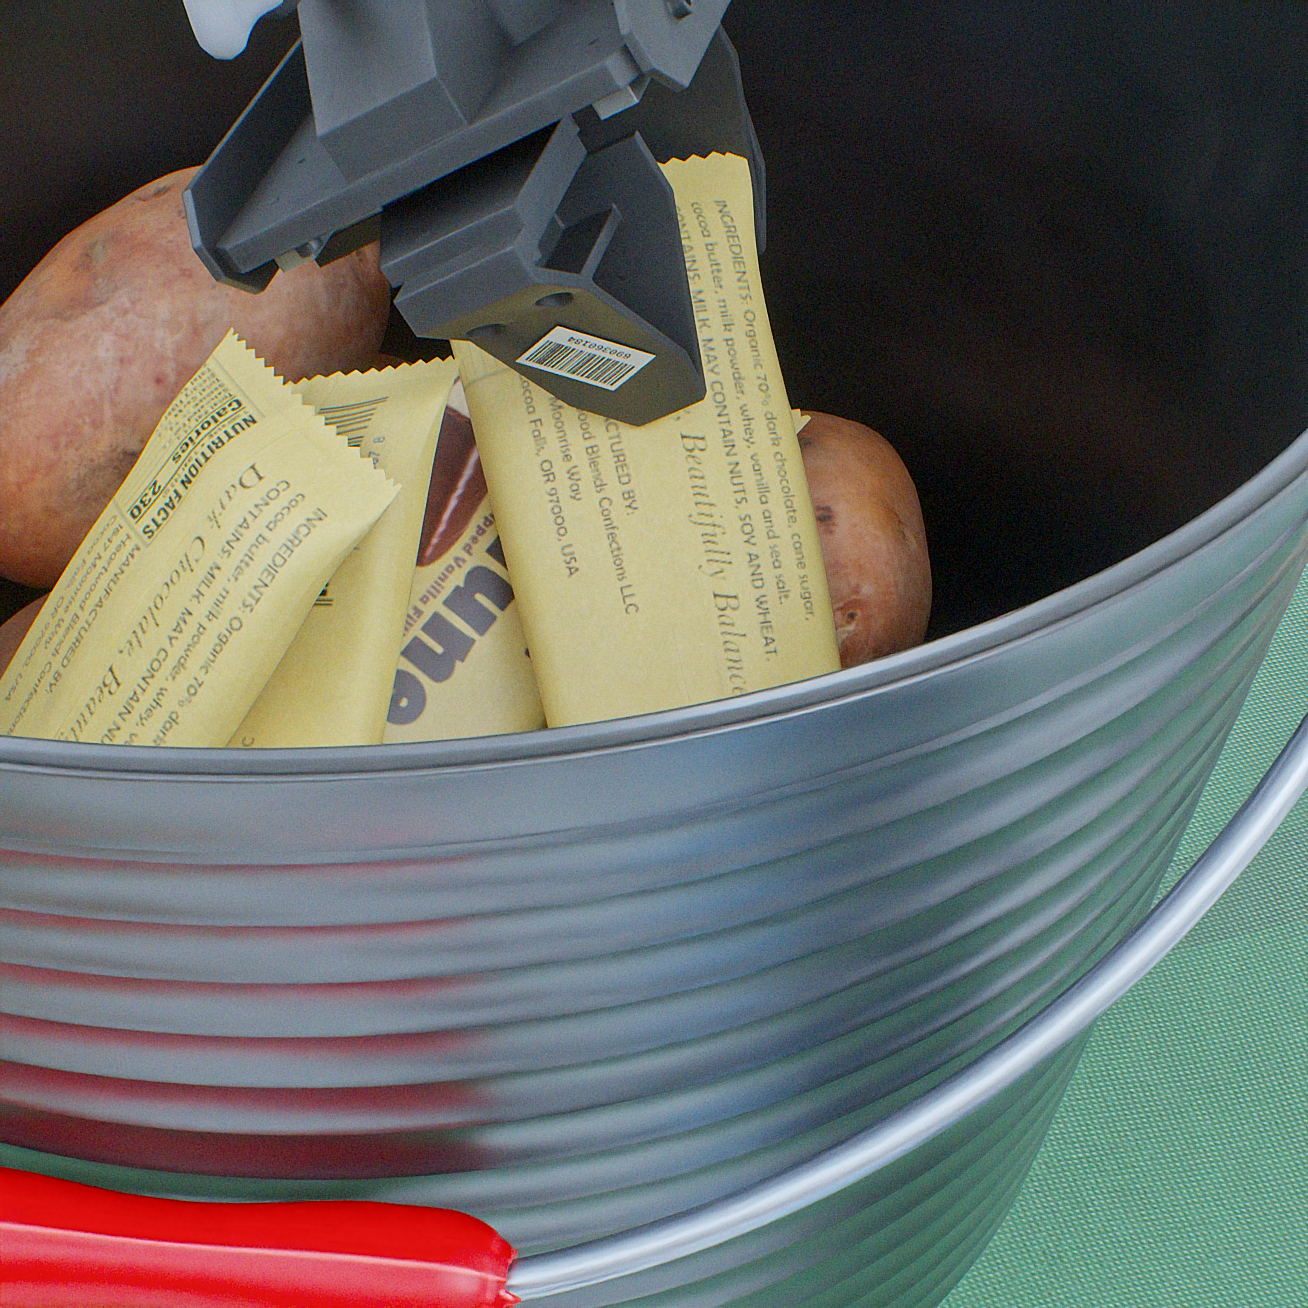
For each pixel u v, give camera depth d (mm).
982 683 321
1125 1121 591
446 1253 363
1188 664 362
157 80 556
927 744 328
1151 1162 583
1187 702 375
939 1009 392
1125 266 511
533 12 436
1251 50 469
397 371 478
